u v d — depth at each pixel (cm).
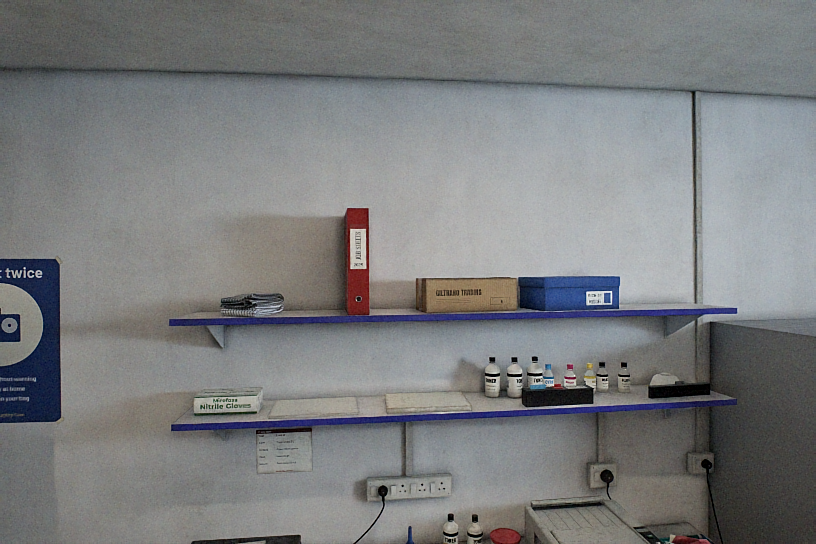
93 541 185.4
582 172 207.4
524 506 205.5
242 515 191.9
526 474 205.5
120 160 185.7
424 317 171.4
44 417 182.9
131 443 186.8
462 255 201.5
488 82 202.3
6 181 180.9
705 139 214.0
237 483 191.6
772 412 181.8
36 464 182.8
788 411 174.9
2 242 180.9
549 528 172.9
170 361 188.4
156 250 187.5
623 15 148.3
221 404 172.1
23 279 181.7
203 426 162.9
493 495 203.8
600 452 207.9
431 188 199.8
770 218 218.1
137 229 186.6
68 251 183.7
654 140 211.2
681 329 213.3
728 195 215.5
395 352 198.6
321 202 194.7
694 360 214.1
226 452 191.1
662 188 211.8
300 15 147.2
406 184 198.6
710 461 211.8
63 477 184.0
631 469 211.0
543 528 171.3
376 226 197.3
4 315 181.0
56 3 137.4
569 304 181.4
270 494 193.1
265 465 192.7
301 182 193.7
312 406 179.1
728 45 168.2
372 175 197.0
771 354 182.2
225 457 191.0
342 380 196.2
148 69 184.8
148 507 187.7
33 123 181.8
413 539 200.0
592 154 207.9
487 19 150.7
